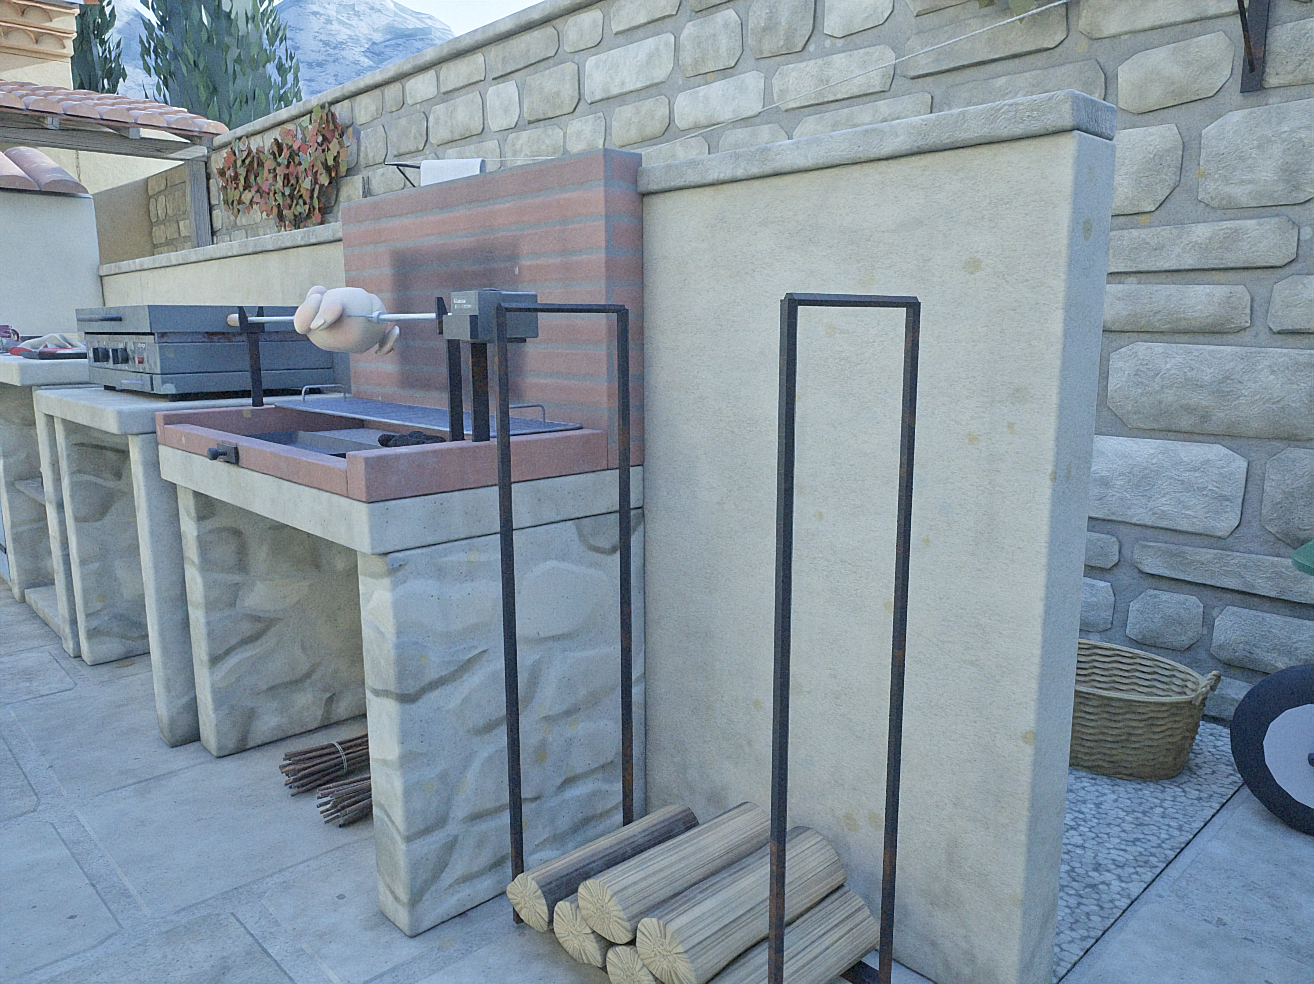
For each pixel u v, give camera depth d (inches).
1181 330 89.35
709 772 67.62
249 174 235.23
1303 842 70.61
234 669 84.95
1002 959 52.11
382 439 76.97
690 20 129.63
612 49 141.53
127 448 107.98
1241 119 83.56
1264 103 82.69
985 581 50.05
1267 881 65.70
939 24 103.56
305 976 56.71
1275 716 71.47
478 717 61.21
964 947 53.81
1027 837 50.20
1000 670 50.06
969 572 50.67
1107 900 63.35
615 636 68.68
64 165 290.96
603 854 58.99
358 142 201.77
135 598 110.54
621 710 65.34
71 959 58.32
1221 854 69.06
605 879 51.29
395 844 59.52
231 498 70.16
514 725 58.42
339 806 72.41
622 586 63.59
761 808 59.51
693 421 64.45
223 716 84.80
